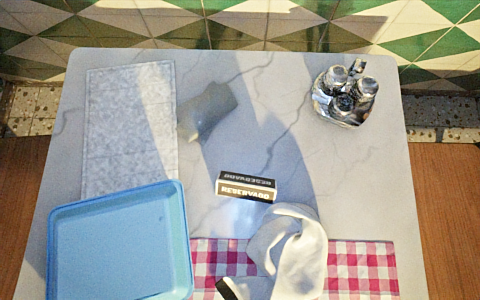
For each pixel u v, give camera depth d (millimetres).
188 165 880
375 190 876
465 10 1019
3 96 1580
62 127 901
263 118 923
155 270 742
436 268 1084
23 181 1124
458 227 1122
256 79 957
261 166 885
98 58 963
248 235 835
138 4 1015
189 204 852
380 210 862
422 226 1119
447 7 1006
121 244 755
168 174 868
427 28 1119
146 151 884
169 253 752
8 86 1609
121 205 779
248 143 901
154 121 908
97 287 731
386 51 1280
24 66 1444
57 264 742
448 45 1224
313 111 934
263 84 953
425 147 1197
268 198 842
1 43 1253
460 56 1304
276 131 913
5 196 1109
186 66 963
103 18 1089
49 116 1627
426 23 1090
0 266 1051
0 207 1099
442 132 1662
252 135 908
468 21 1074
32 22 1116
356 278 814
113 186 856
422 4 994
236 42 1234
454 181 1166
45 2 1010
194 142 898
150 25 1127
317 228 829
